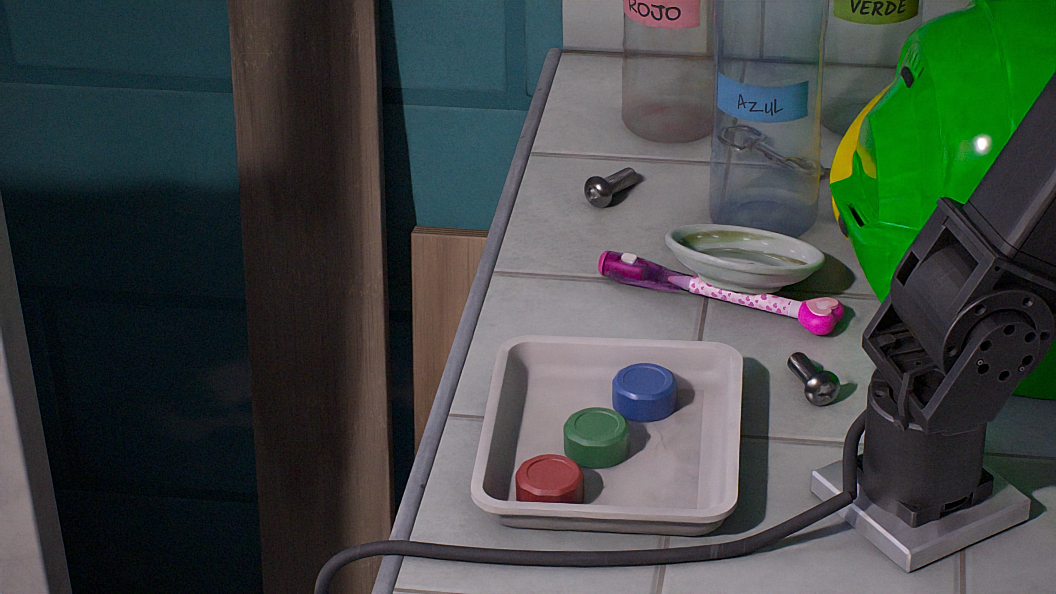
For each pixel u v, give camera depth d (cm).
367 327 171.7
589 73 158.7
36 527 140.7
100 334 183.8
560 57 161.5
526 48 163.4
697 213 142.2
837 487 115.9
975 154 123.6
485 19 162.6
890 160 128.1
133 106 171.3
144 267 179.4
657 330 131.1
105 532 195.5
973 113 123.9
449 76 165.7
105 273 180.3
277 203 168.5
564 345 126.4
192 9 165.8
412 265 172.5
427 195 171.6
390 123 168.6
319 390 174.7
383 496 177.9
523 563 113.0
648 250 138.6
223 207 175.1
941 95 125.4
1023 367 108.4
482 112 166.9
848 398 124.9
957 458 111.5
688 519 113.1
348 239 168.8
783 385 126.1
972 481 113.2
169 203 175.7
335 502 178.8
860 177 134.6
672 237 133.1
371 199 167.1
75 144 174.0
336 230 168.7
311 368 174.0
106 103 171.5
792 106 133.4
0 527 141.0
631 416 122.8
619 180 143.6
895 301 112.4
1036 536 114.4
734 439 118.3
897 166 127.7
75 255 179.8
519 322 132.1
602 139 150.6
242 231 170.0
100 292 181.5
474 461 120.8
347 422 175.5
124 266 179.7
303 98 164.6
